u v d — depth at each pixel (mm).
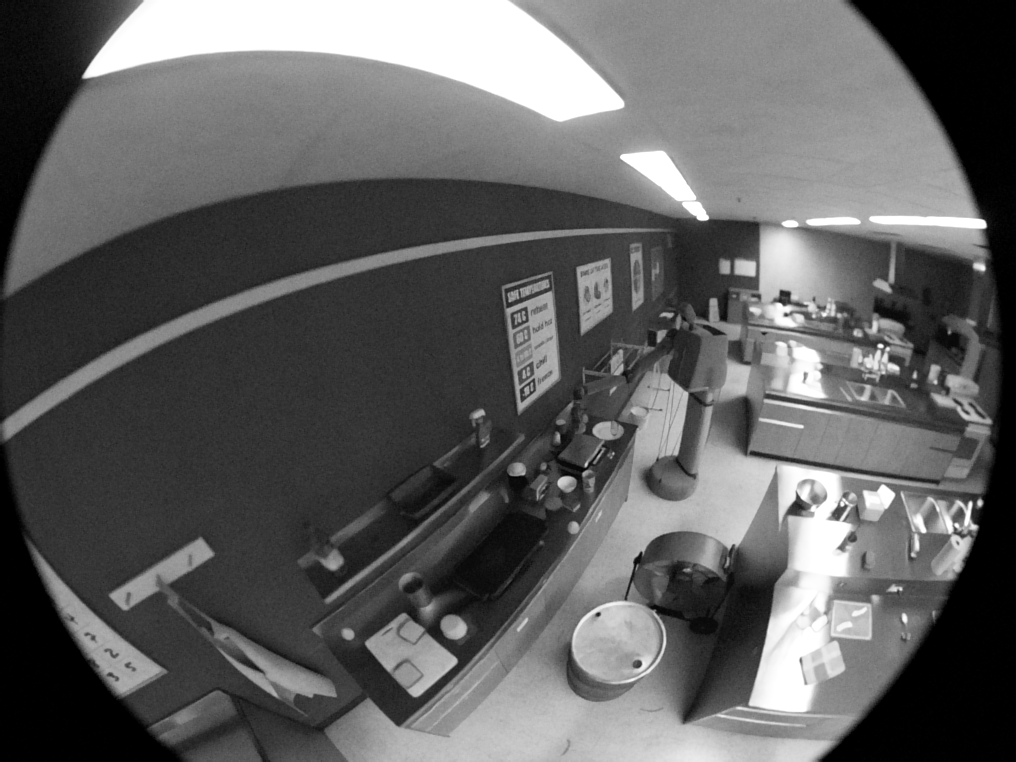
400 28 254
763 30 156
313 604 1014
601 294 3021
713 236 6710
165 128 198
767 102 375
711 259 6994
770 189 1437
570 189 2151
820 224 3204
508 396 1999
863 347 2955
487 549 1480
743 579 1386
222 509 740
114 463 415
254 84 244
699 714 715
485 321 1733
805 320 4004
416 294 1347
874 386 1811
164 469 573
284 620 883
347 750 771
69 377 276
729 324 6926
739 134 641
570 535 1561
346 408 1148
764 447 2645
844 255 4307
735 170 1138
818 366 2390
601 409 3490
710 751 524
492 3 228
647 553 1653
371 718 1053
